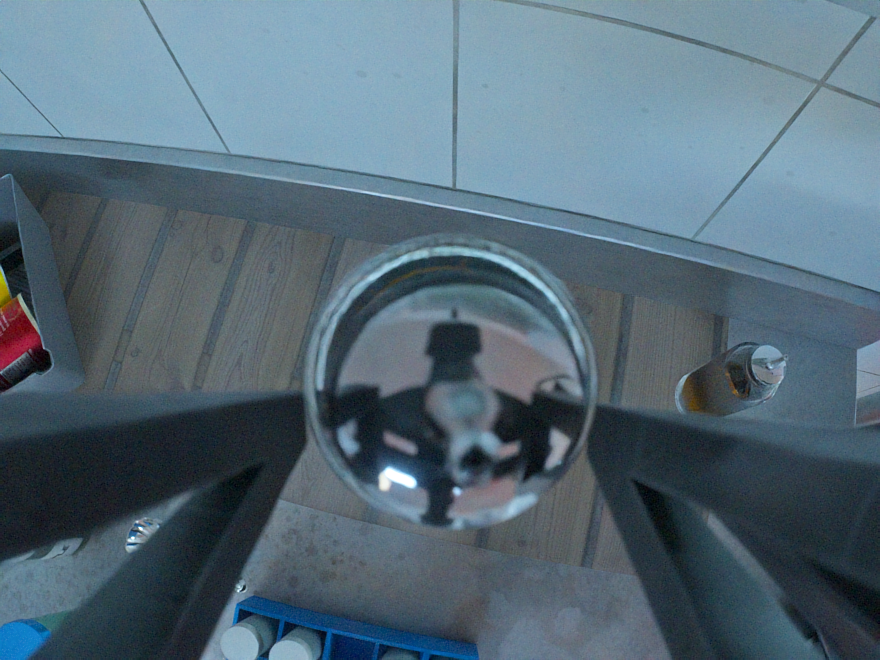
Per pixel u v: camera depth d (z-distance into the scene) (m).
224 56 0.341
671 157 0.344
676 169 0.354
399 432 0.065
